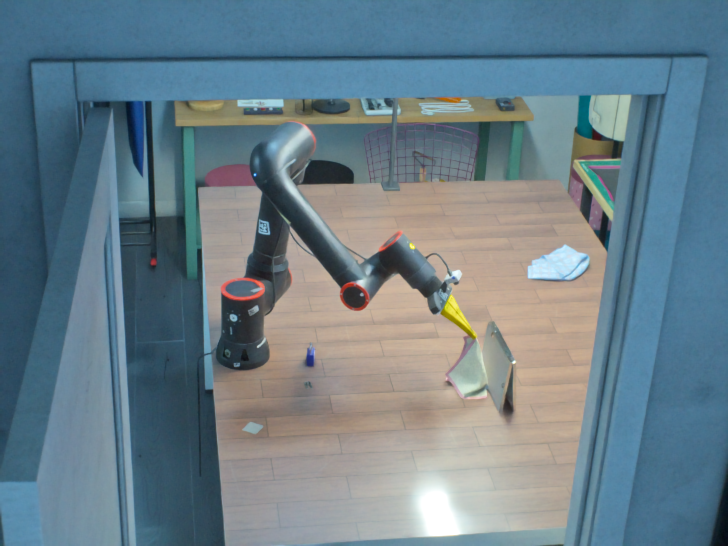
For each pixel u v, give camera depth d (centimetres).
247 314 344.3
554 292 396.5
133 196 610.7
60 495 131.3
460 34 198.6
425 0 195.2
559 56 202.3
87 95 192.5
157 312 538.7
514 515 301.7
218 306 379.8
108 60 191.3
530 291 396.4
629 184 220.3
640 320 227.6
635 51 204.5
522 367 358.2
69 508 148.0
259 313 346.7
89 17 188.6
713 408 241.8
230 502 301.1
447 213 441.9
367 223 432.3
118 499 212.6
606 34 202.3
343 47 196.8
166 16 190.3
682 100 208.1
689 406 240.7
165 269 571.5
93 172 173.3
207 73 193.8
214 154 606.7
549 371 357.0
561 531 299.2
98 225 171.9
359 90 198.8
